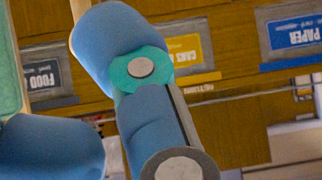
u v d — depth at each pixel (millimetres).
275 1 2599
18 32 2571
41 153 141
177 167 136
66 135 142
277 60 2606
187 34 2614
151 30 162
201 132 3178
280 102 10811
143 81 152
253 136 3186
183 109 148
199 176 134
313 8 2628
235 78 2596
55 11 2574
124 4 167
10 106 1165
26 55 2597
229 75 2601
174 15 2588
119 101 155
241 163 3188
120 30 159
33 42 2574
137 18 164
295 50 2630
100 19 162
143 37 158
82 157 142
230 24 2596
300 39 2629
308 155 10690
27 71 2598
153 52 157
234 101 3179
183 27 2614
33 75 2600
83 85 2584
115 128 3663
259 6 2596
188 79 2595
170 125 144
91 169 143
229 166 3186
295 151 10682
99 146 146
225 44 2597
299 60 2607
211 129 3179
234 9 2595
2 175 143
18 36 2572
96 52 160
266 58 2627
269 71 2605
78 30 165
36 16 2572
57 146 141
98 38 160
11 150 142
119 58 157
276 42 2626
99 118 3221
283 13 2625
